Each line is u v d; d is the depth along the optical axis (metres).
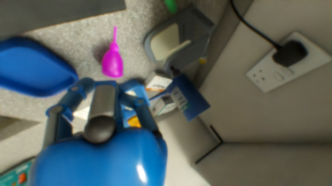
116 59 0.200
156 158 0.072
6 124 0.288
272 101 0.308
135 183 0.059
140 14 0.186
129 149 0.060
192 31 0.282
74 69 0.191
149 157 0.066
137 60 0.270
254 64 0.302
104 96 0.080
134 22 0.192
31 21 0.074
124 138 0.063
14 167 0.348
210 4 0.251
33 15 0.072
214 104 0.579
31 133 0.268
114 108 0.077
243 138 0.503
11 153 0.285
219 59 0.402
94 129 0.059
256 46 0.276
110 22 0.171
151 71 0.340
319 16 0.172
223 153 0.541
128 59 0.252
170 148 0.751
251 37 0.276
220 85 0.466
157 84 0.383
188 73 0.515
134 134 0.066
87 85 0.133
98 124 0.060
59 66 0.158
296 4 0.187
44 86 0.188
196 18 0.218
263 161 0.316
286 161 0.264
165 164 0.081
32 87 0.175
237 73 0.365
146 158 0.064
